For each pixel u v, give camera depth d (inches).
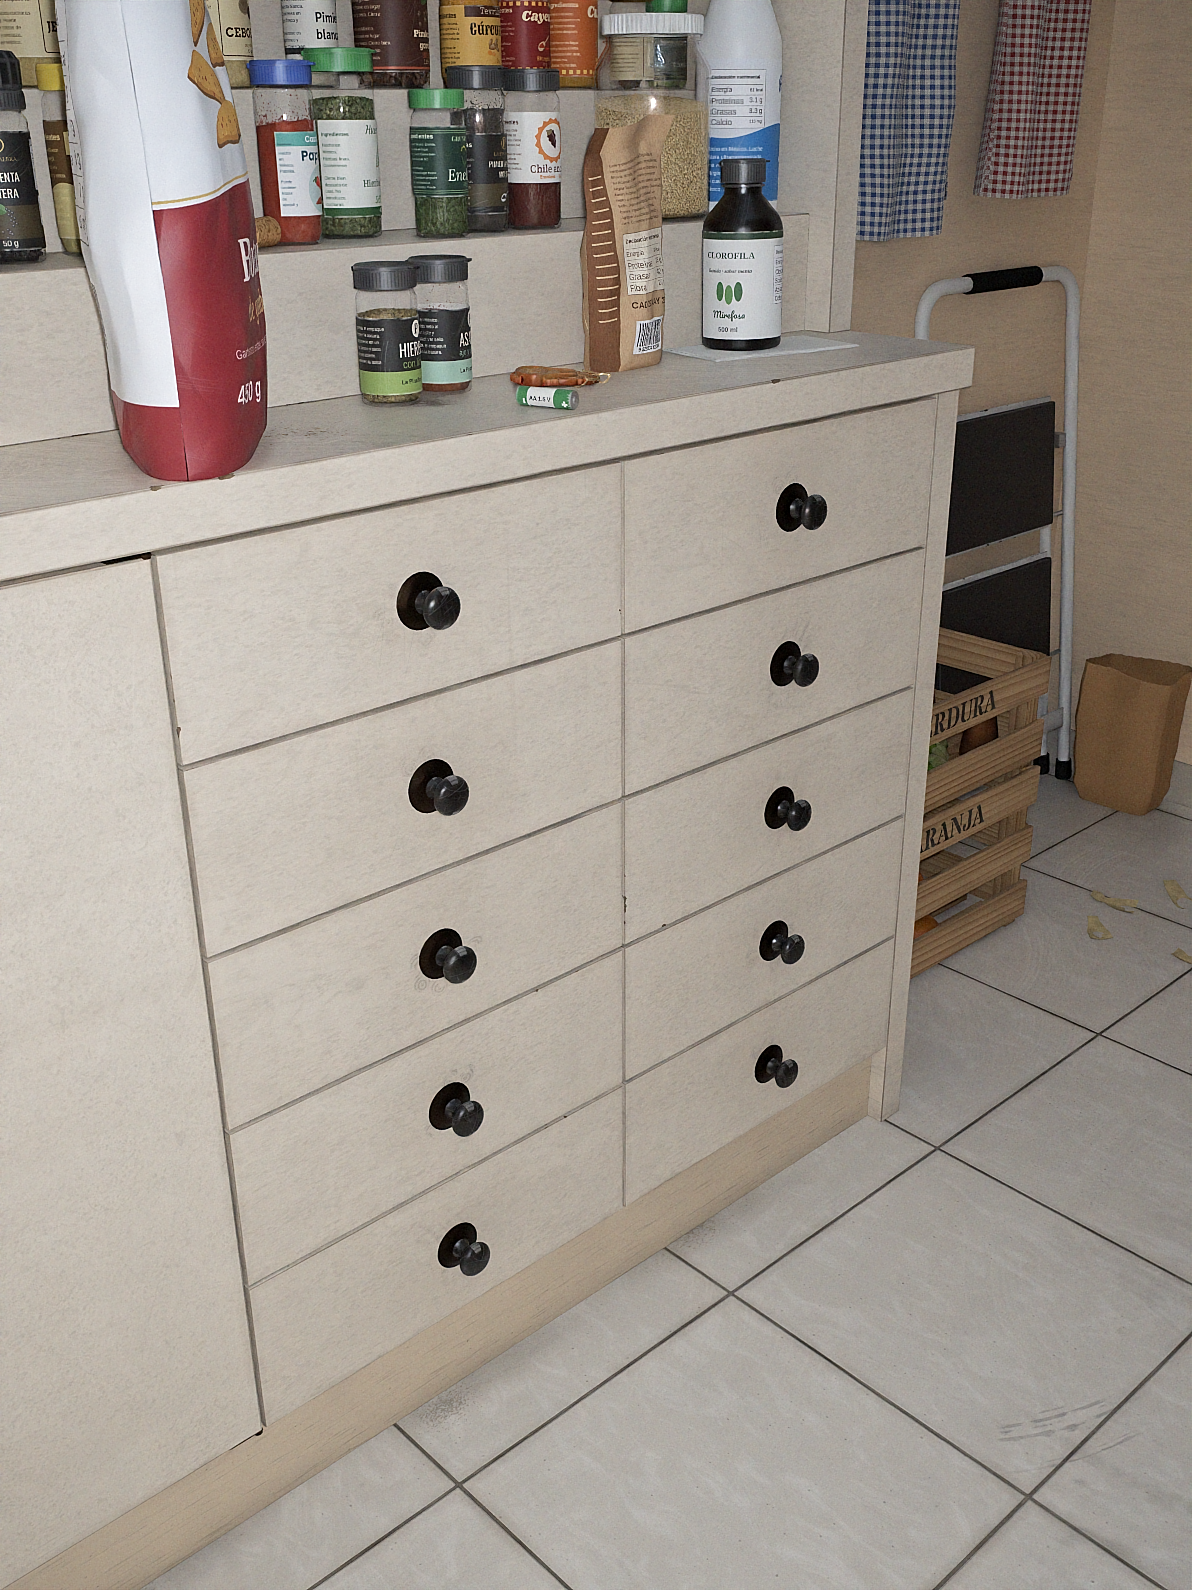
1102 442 102.48
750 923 60.98
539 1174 56.57
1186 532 99.98
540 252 52.73
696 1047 60.94
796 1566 50.76
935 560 62.37
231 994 44.59
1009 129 87.38
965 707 79.34
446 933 49.63
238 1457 51.38
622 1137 59.62
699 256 57.82
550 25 58.80
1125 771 102.84
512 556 47.01
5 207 42.10
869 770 63.54
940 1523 52.26
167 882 42.00
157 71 35.21
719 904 59.24
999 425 95.96
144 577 38.90
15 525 35.67
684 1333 60.40
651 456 49.79
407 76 53.46
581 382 50.65
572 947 54.15
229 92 38.41
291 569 41.78
